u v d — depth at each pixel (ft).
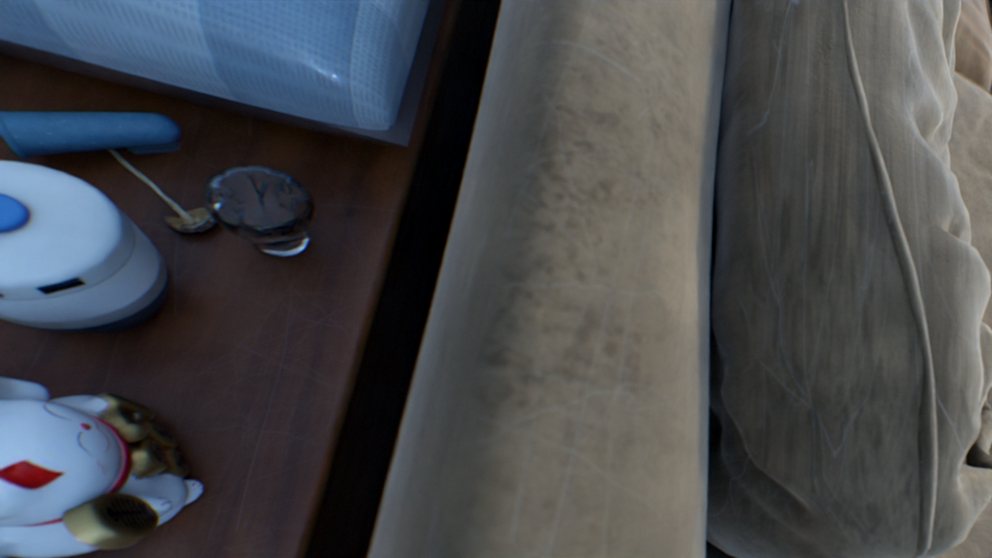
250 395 1.093
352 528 1.565
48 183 0.809
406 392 2.132
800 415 0.812
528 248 0.566
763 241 0.842
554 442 0.523
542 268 0.565
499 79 0.683
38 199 0.798
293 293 1.179
